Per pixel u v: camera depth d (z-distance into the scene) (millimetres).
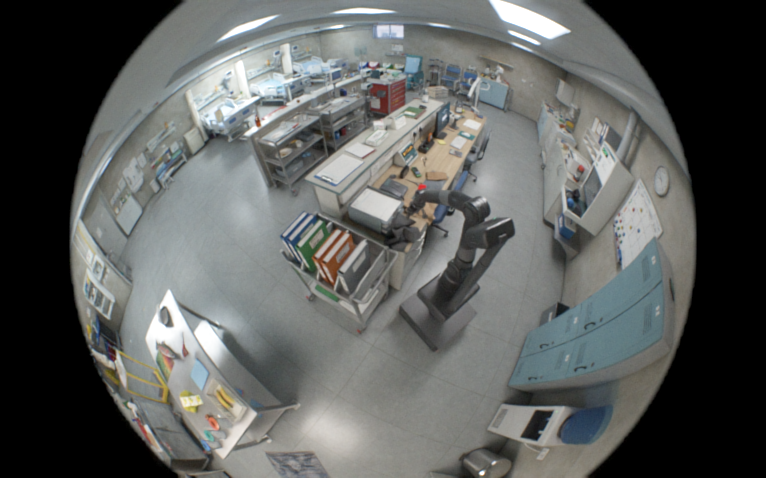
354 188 1640
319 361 1804
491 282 2220
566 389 925
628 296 536
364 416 1502
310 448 1242
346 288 1364
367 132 1905
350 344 1909
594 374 566
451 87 5755
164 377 755
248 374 1450
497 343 1841
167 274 2228
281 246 2515
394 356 1842
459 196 946
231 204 2971
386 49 5527
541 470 371
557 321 1323
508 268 2303
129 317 1582
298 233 1357
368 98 3522
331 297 1925
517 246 2465
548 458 451
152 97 722
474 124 2762
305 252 1365
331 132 2971
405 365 1790
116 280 1426
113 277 1328
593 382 628
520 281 2203
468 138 2490
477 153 2763
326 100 3076
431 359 1811
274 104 5522
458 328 1685
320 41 5977
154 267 2279
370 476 1064
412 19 2873
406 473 1084
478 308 2068
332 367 1776
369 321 2037
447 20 2570
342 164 1619
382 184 1893
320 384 1673
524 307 2025
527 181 3183
